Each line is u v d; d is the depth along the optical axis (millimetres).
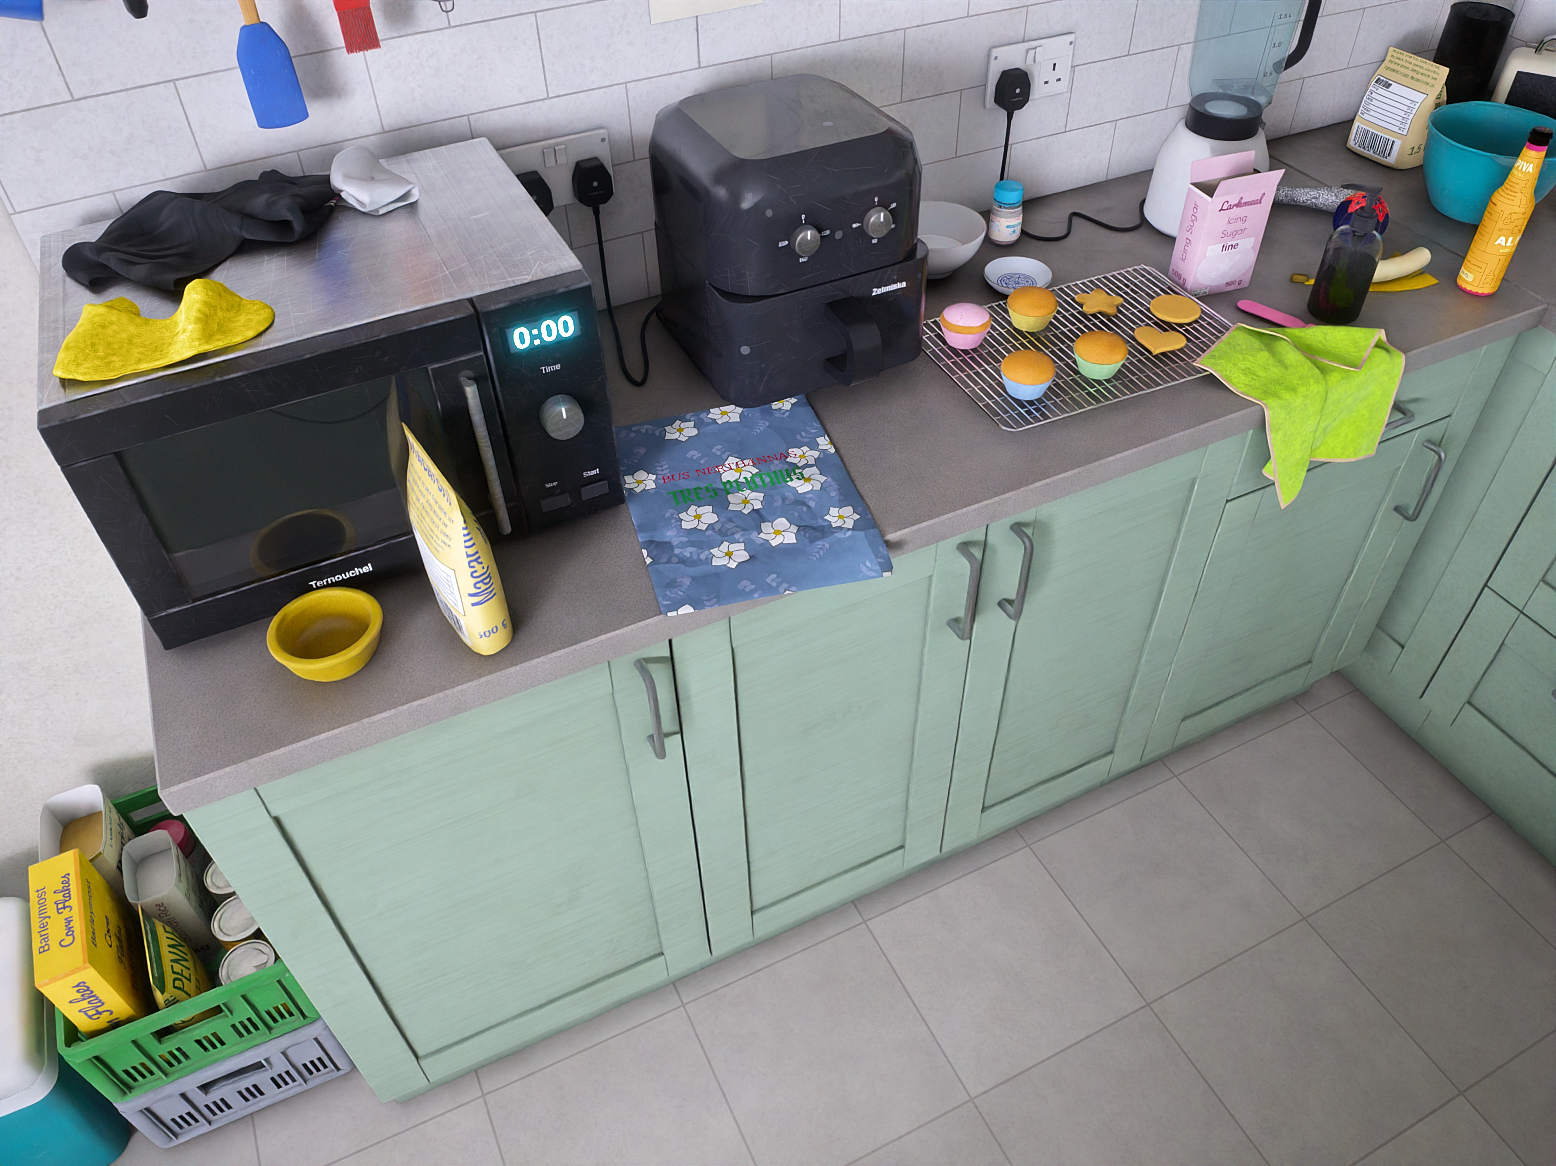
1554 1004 1736
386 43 1233
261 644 1123
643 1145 1631
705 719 1307
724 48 1407
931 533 1242
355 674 1091
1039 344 1446
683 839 1445
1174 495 1457
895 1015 1764
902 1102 1666
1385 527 1771
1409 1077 1664
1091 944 1840
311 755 1045
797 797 1514
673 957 1628
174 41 1142
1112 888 1913
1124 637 1633
